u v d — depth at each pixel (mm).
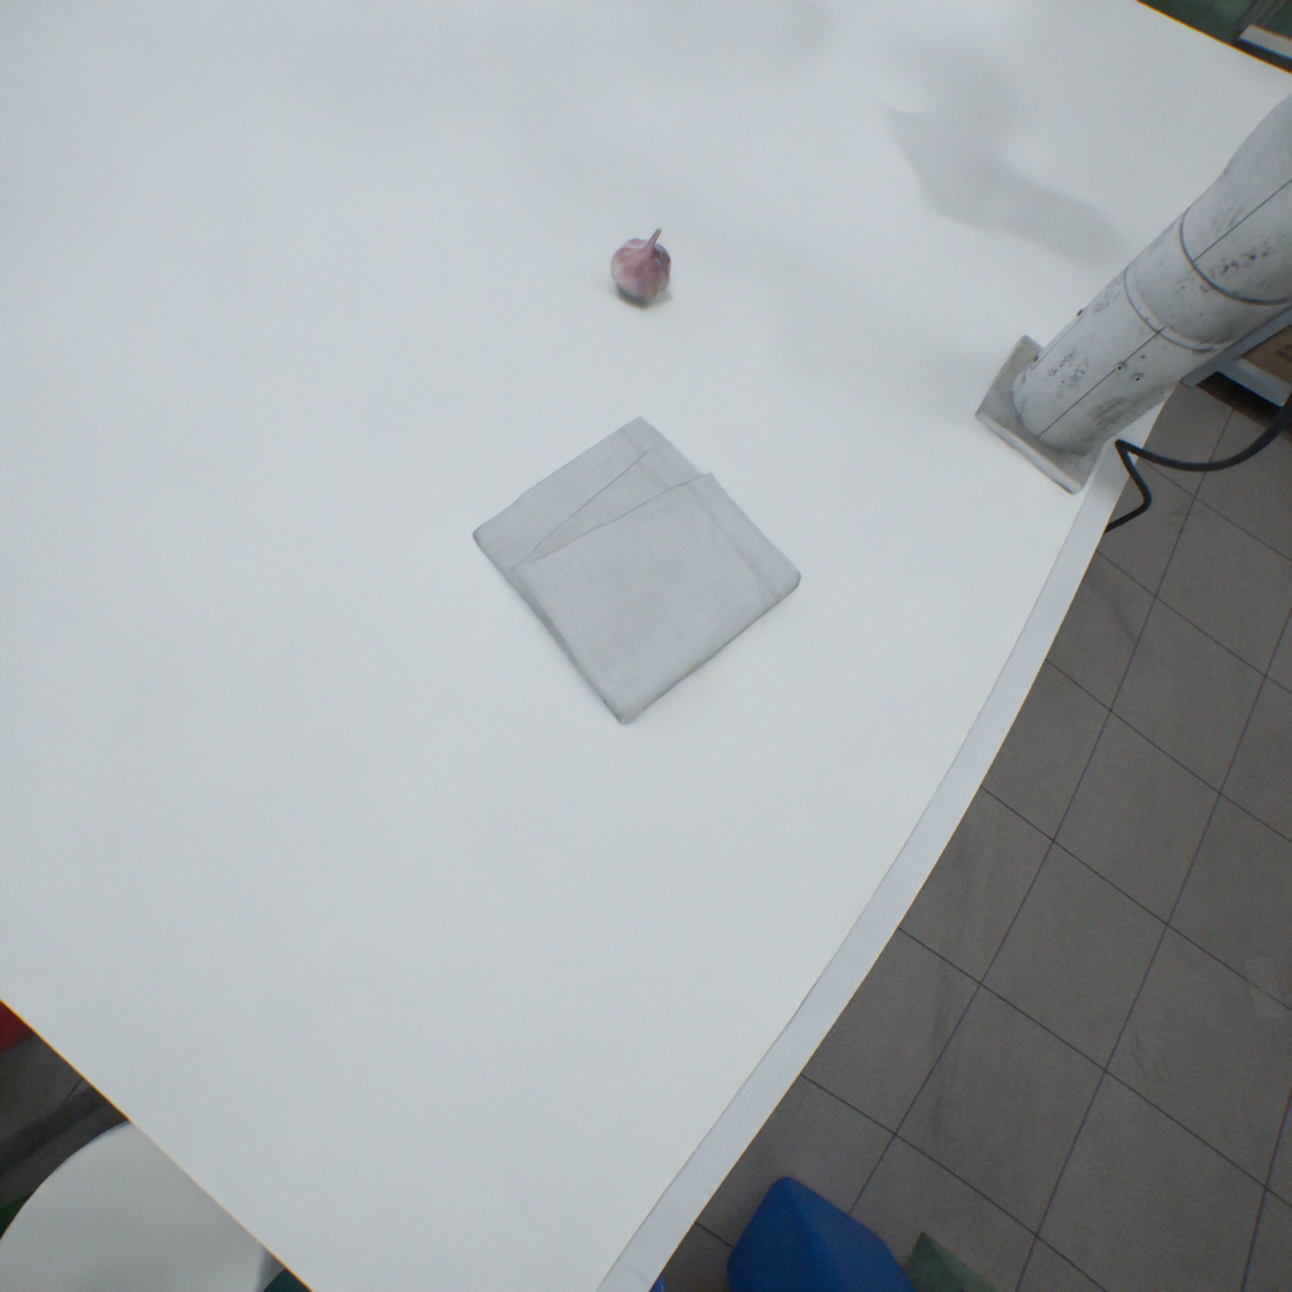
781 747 450
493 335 510
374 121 564
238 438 481
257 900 409
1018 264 564
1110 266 572
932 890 1170
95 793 417
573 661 448
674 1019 407
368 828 424
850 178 576
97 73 559
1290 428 1460
